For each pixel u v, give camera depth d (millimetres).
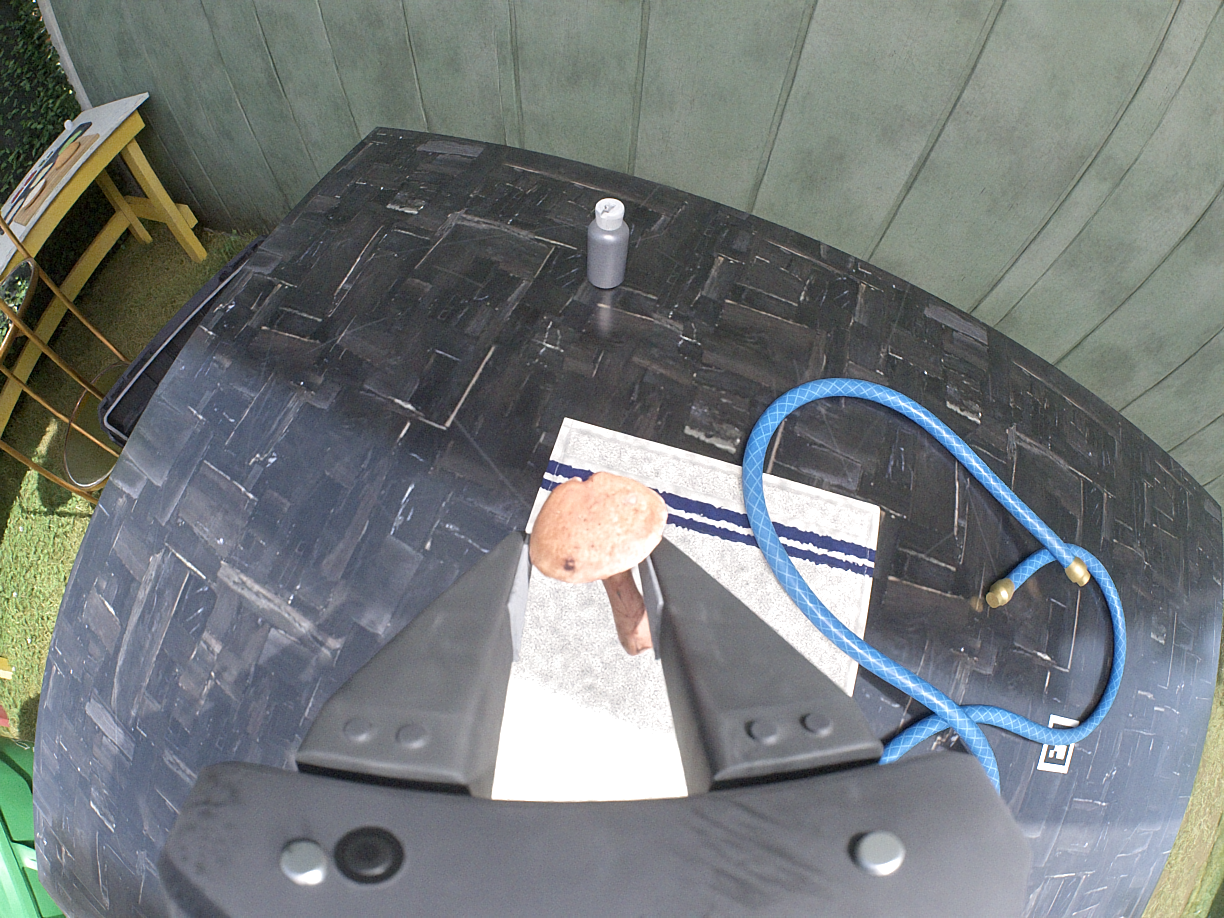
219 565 398
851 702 74
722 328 509
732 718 72
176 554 397
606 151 773
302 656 377
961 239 625
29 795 349
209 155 1084
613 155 776
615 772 356
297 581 400
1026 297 638
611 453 451
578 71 645
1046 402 506
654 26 540
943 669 392
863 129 559
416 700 74
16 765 376
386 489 434
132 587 380
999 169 496
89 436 951
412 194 571
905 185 606
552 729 367
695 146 703
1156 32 156
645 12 528
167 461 432
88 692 329
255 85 802
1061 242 522
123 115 767
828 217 716
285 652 376
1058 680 383
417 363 481
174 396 460
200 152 1078
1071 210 472
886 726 374
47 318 1113
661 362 491
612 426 464
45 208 659
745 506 429
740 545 426
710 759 66
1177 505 465
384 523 423
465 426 459
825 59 493
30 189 694
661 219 563
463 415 463
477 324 499
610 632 396
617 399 474
